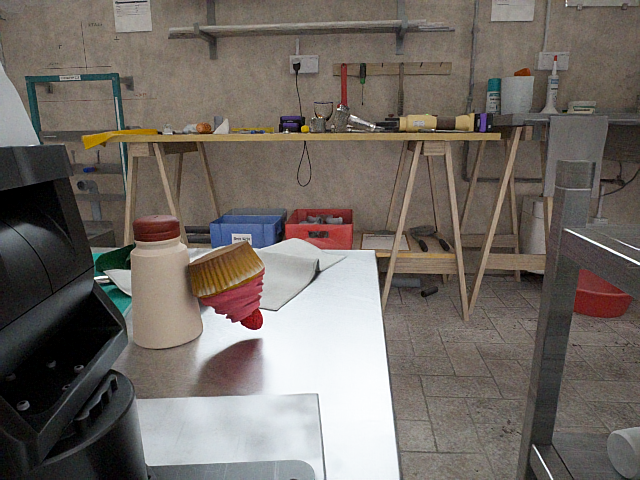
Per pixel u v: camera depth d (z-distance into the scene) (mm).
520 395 1313
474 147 2287
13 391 145
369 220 2437
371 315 422
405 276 2426
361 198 2410
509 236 2247
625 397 1292
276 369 327
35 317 132
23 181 133
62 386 148
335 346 361
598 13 2074
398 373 1444
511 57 2161
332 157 2367
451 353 1572
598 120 1556
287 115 2331
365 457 236
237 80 2307
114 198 2375
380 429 258
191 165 2447
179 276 360
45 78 2236
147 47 2304
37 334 136
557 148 1592
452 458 1059
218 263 342
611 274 392
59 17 2303
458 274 1808
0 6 2316
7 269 122
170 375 320
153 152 1779
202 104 2355
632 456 486
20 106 145
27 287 128
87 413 142
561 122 1566
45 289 137
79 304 168
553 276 509
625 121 1556
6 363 121
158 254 350
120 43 2310
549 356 533
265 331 391
